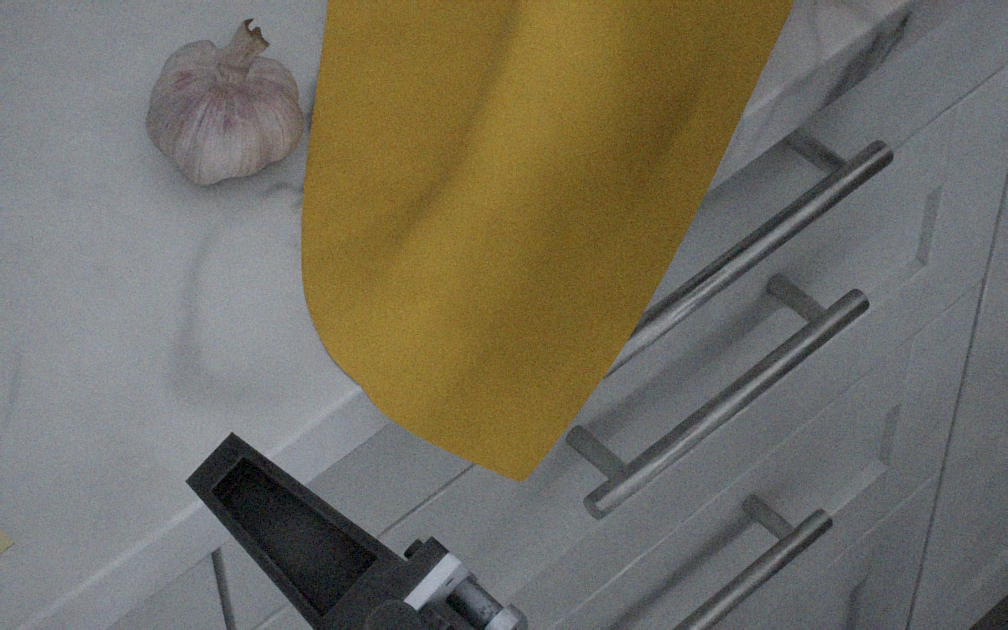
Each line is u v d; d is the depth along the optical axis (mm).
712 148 891
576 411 905
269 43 840
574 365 882
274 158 876
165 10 944
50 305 850
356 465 947
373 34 932
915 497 1452
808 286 1154
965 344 1355
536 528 1121
